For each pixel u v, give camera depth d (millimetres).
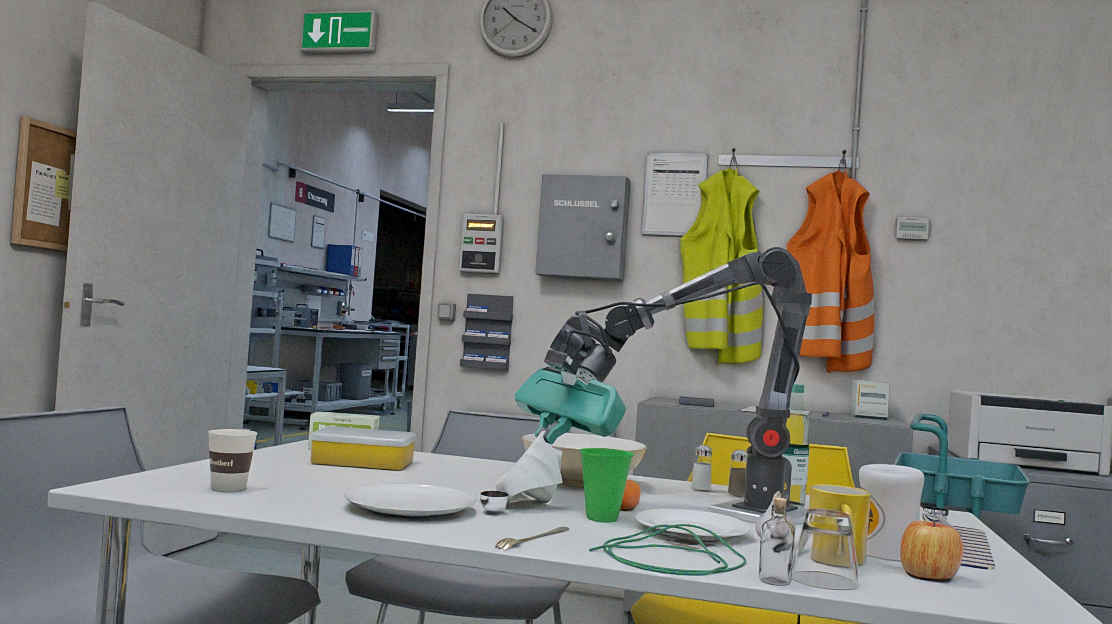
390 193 10971
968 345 3208
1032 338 3156
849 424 2899
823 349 3200
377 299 16071
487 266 3626
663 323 3483
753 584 1060
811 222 3286
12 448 1627
